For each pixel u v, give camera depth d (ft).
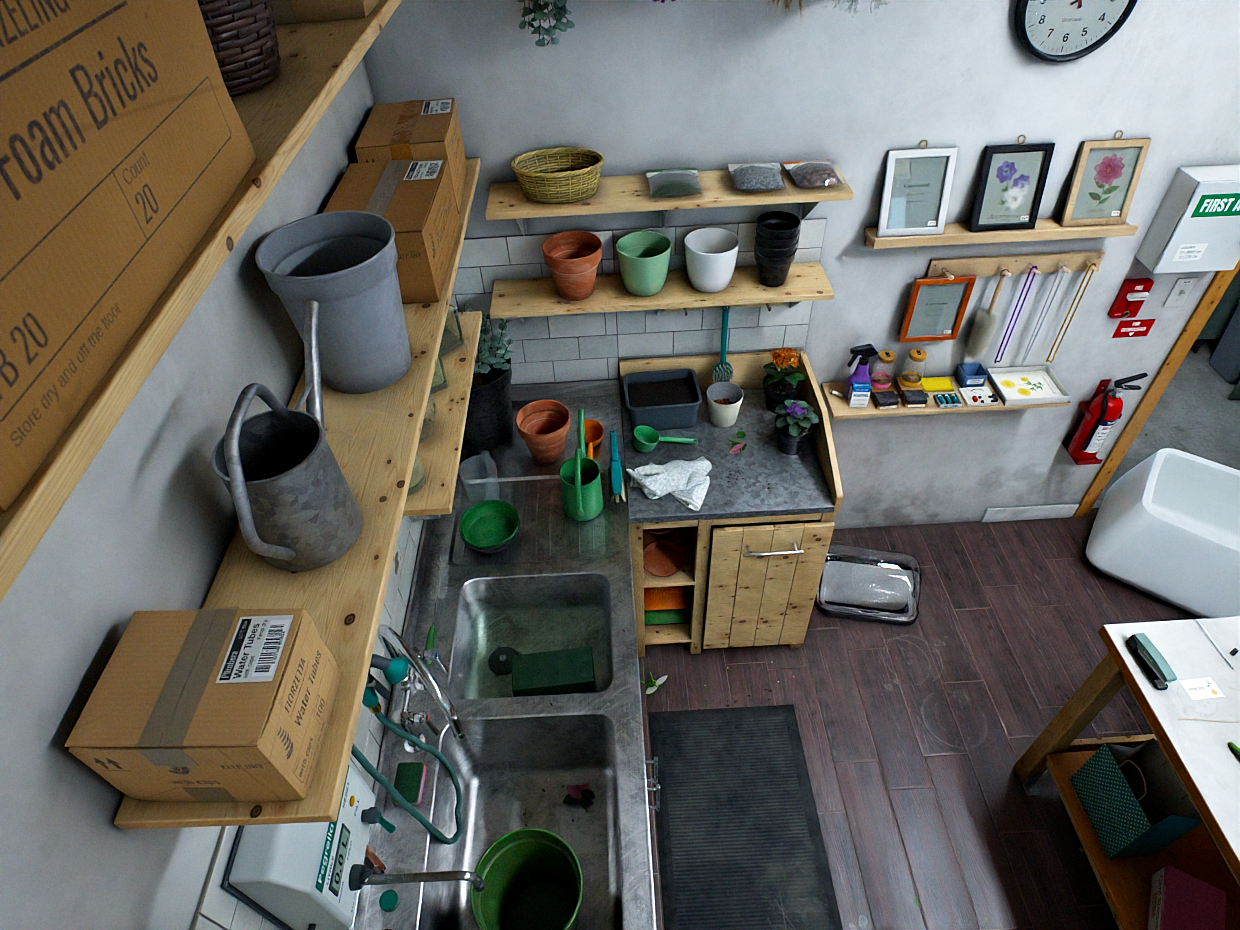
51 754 2.516
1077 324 8.694
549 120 6.862
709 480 8.054
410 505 5.454
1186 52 6.585
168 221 1.802
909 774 8.573
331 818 2.764
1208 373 13.444
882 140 7.089
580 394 9.123
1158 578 9.743
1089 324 8.699
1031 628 9.863
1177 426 12.488
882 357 8.634
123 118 1.642
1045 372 9.117
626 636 6.712
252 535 3.088
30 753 2.426
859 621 10.072
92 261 1.511
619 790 5.731
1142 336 8.848
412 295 5.201
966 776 8.522
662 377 8.843
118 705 2.565
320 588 3.496
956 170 7.321
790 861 7.959
